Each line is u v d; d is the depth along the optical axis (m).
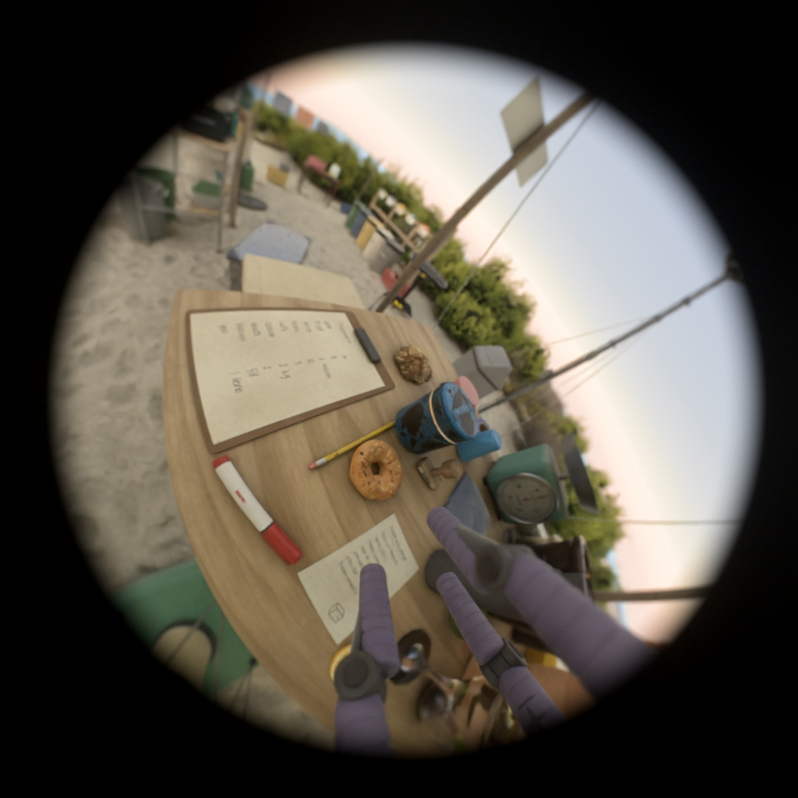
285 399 0.205
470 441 0.387
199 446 0.122
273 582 0.111
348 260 2.084
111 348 0.311
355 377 0.301
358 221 2.435
